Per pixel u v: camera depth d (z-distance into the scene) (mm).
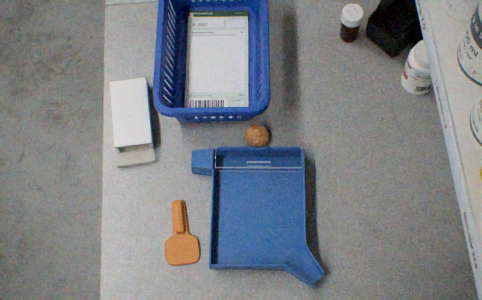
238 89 1118
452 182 1045
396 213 1027
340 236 1015
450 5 701
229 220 1018
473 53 645
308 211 1032
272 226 1012
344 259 1000
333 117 1097
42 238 1993
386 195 1039
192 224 1029
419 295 975
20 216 2023
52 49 2263
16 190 2058
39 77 2220
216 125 1097
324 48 1151
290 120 1097
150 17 1188
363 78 1125
